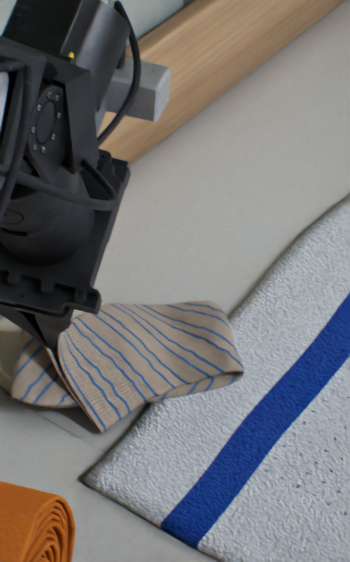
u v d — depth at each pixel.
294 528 0.945
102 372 1.020
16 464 0.988
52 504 0.835
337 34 1.356
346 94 1.290
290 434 1.003
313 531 0.943
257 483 0.971
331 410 1.019
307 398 1.027
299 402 1.024
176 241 1.150
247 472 0.978
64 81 0.785
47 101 0.774
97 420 1.004
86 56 0.851
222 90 1.283
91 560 0.932
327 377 1.041
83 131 0.806
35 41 0.833
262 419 1.012
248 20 1.272
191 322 1.069
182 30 1.197
